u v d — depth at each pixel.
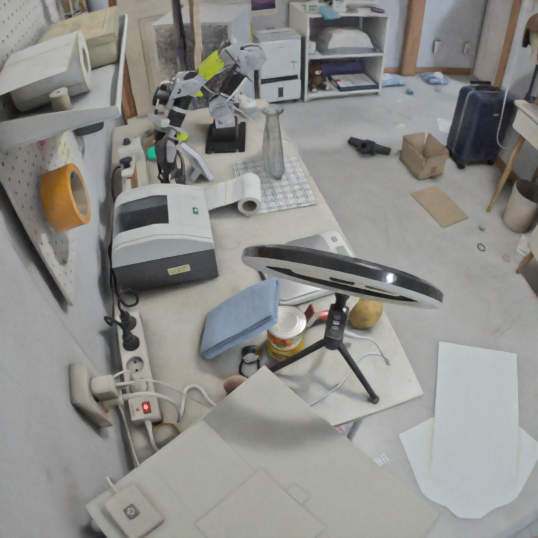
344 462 0.453
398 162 2.511
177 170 1.111
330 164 2.484
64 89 0.433
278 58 2.634
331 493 0.429
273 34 2.562
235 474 0.445
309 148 2.590
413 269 1.971
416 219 2.188
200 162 1.158
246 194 1.096
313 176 2.409
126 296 0.974
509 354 1.650
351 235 2.111
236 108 1.388
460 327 1.759
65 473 0.448
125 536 0.388
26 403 0.410
